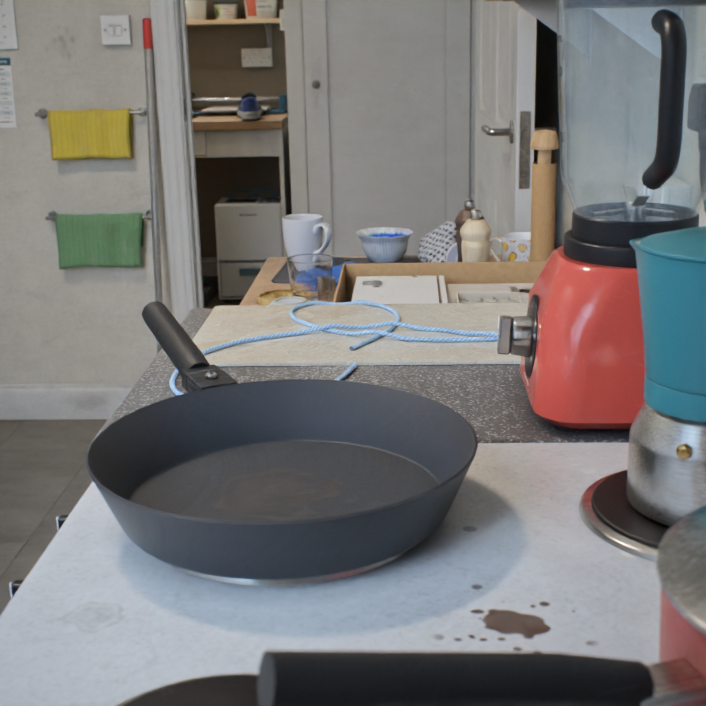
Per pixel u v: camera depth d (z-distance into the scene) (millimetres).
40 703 548
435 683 381
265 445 845
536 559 683
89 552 706
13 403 3610
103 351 3561
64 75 3325
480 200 3237
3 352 3578
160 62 3286
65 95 3341
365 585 656
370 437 838
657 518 705
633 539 694
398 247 2266
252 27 5226
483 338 1145
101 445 747
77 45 3299
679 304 666
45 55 3311
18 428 3544
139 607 637
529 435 893
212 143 4817
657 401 699
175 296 3481
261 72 5281
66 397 3596
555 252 946
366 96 4690
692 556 463
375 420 838
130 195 3417
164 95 3313
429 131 4718
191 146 3408
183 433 824
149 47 3256
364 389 846
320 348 1137
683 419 689
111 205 3428
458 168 4748
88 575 676
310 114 4714
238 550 628
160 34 3264
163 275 3482
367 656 380
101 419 3608
